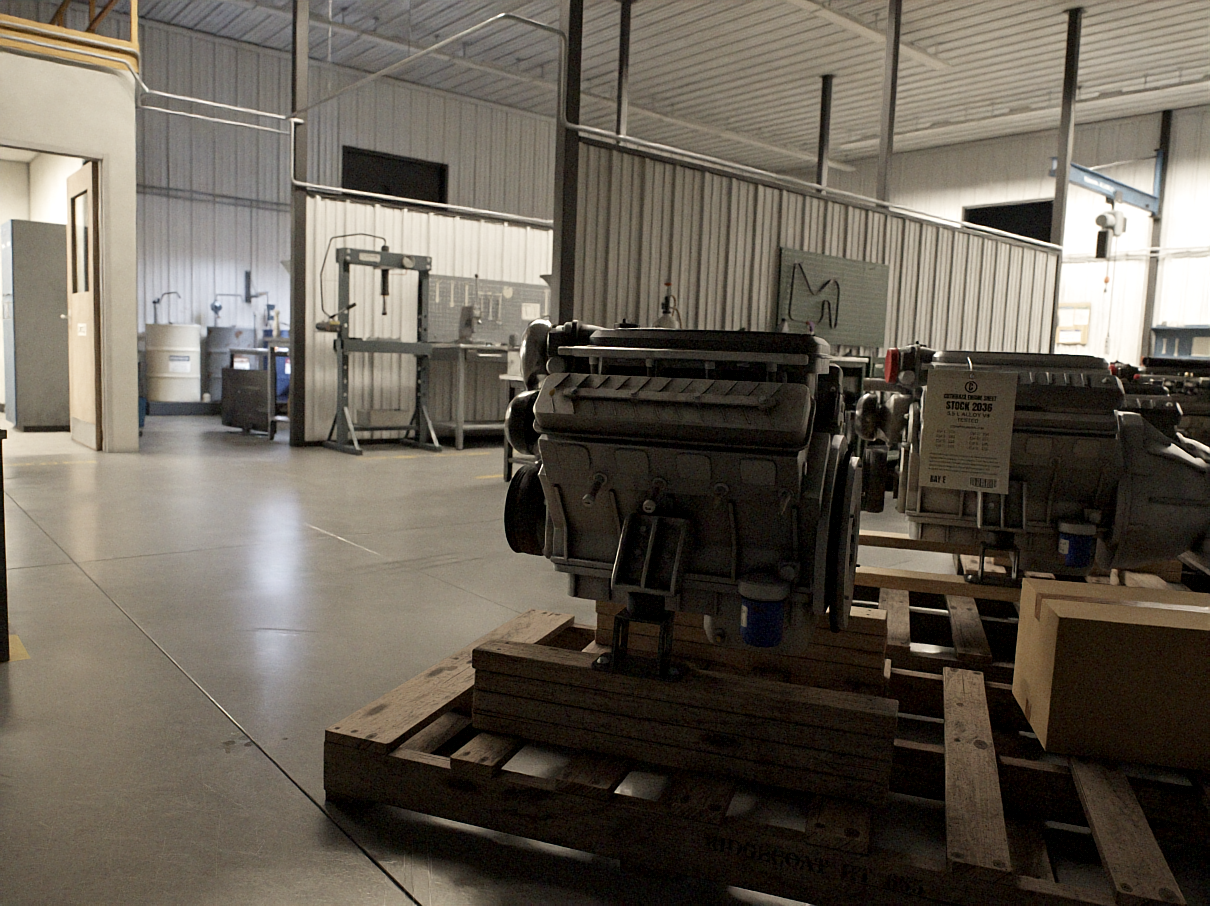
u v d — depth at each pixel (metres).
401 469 6.364
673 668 1.578
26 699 2.074
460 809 1.572
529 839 1.566
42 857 1.443
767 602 1.593
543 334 1.861
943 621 2.683
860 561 3.922
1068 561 2.378
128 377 6.679
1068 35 9.079
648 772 1.839
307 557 3.600
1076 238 13.287
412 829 1.583
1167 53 10.131
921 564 3.906
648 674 1.565
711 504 1.639
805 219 6.581
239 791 1.691
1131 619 1.650
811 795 1.765
